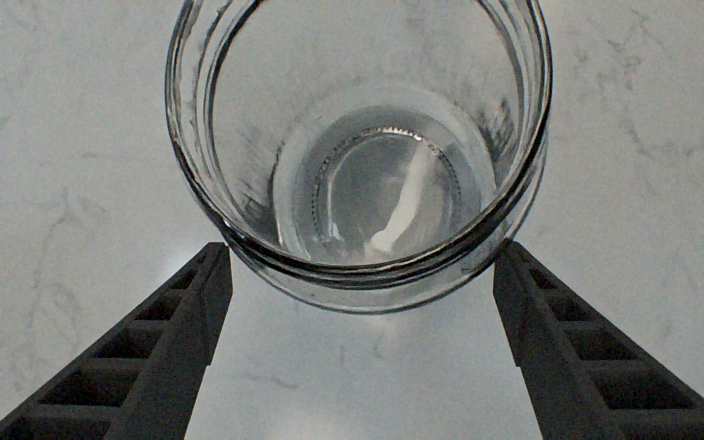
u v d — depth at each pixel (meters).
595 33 0.244
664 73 0.239
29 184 0.264
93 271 0.255
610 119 0.239
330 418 0.237
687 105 0.236
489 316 0.235
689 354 0.225
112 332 0.110
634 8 0.243
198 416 0.243
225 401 0.242
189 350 0.118
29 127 0.267
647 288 0.230
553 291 0.123
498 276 0.145
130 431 0.087
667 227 0.231
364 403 0.236
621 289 0.231
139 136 0.260
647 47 0.241
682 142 0.235
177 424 0.110
